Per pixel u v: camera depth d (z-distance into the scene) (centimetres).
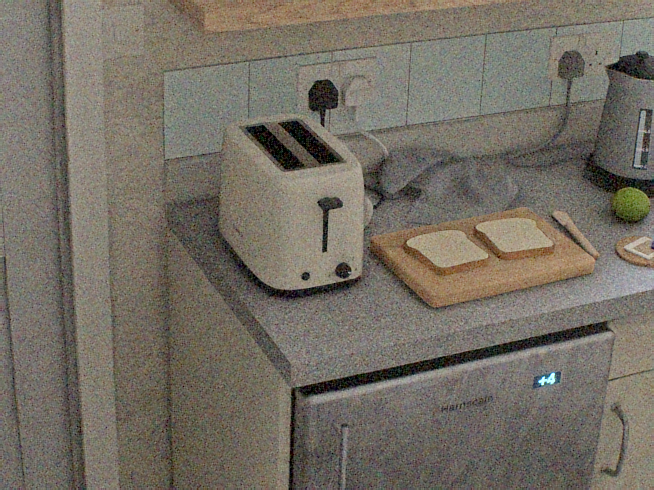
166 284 257.0
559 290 225.5
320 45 248.2
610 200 248.3
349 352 207.7
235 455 235.4
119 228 248.3
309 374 206.4
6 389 261.6
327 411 210.7
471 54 260.9
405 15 252.3
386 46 253.1
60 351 261.1
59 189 244.6
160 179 247.3
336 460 215.6
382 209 248.6
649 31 274.9
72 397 262.9
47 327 257.8
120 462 270.1
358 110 254.2
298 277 218.9
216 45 240.4
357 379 213.3
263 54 244.6
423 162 257.0
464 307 220.0
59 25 230.6
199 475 257.0
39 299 254.7
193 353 247.8
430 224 243.8
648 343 237.6
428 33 255.8
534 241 232.2
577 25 267.5
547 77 269.5
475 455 226.9
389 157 257.7
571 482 239.0
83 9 226.6
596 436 236.5
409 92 259.2
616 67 257.2
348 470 217.5
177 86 240.4
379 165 261.5
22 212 246.0
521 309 219.9
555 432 232.0
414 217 245.8
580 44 268.8
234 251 230.2
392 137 260.0
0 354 258.0
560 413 230.5
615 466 247.9
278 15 219.8
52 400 265.0
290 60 246.8
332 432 212.9
